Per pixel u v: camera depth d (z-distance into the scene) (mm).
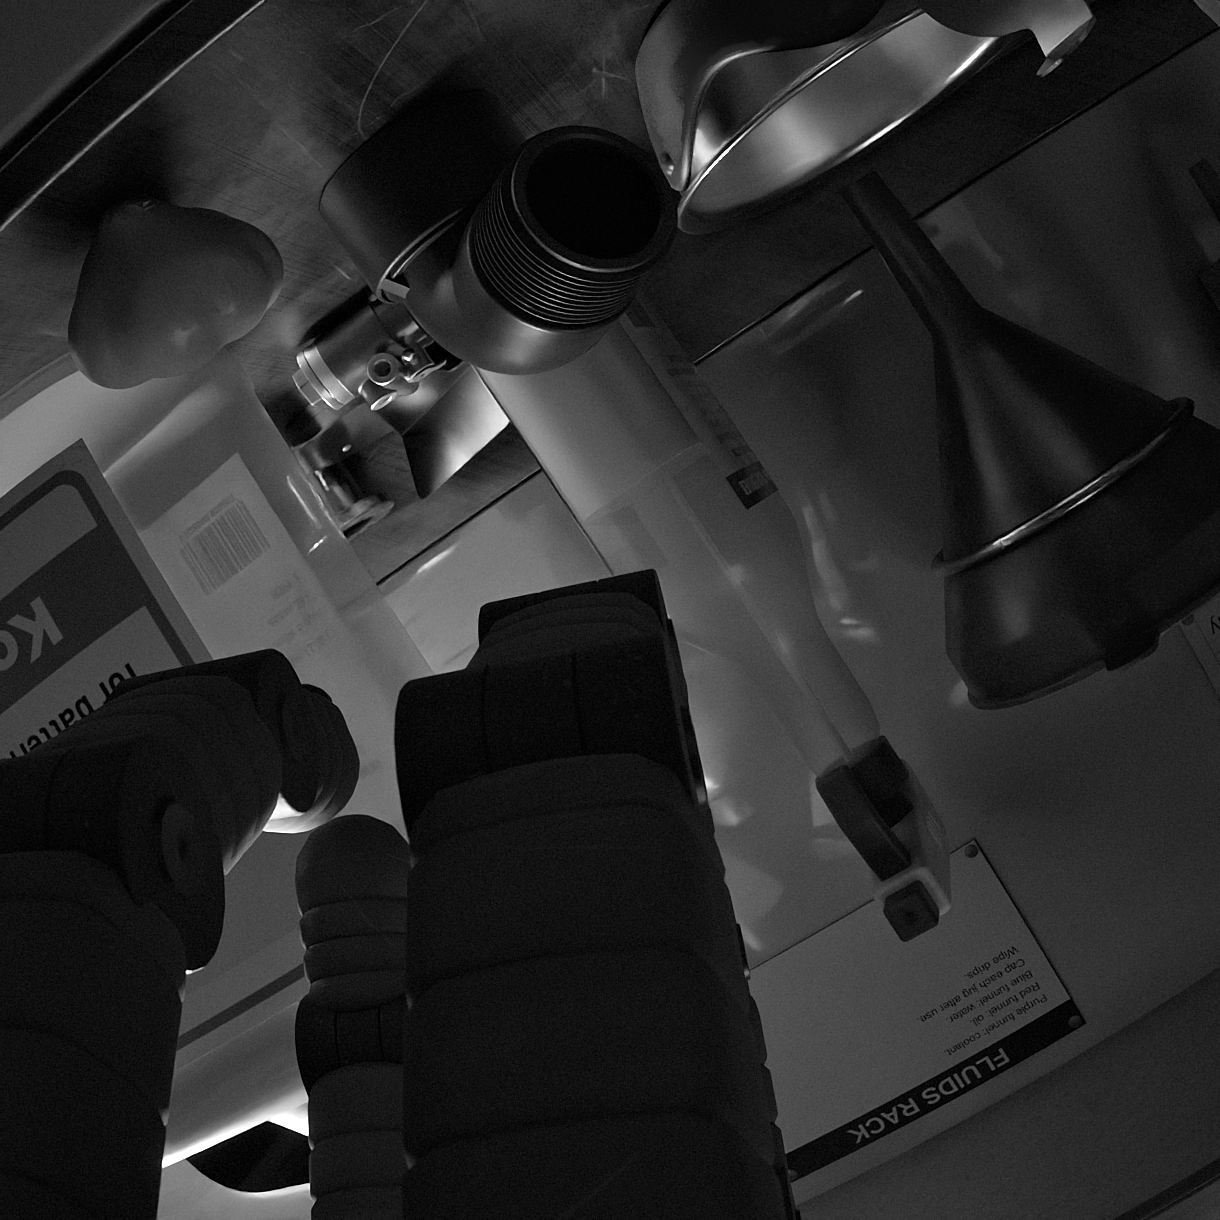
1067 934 574
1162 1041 535
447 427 552
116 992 74
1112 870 567
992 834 575
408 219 308
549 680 82
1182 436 428
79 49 225
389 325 415
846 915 588
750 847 594
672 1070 59
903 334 561
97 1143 66
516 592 600
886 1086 593
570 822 72
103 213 251
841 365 567
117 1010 73
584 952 65
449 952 67
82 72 227
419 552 605
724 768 593
